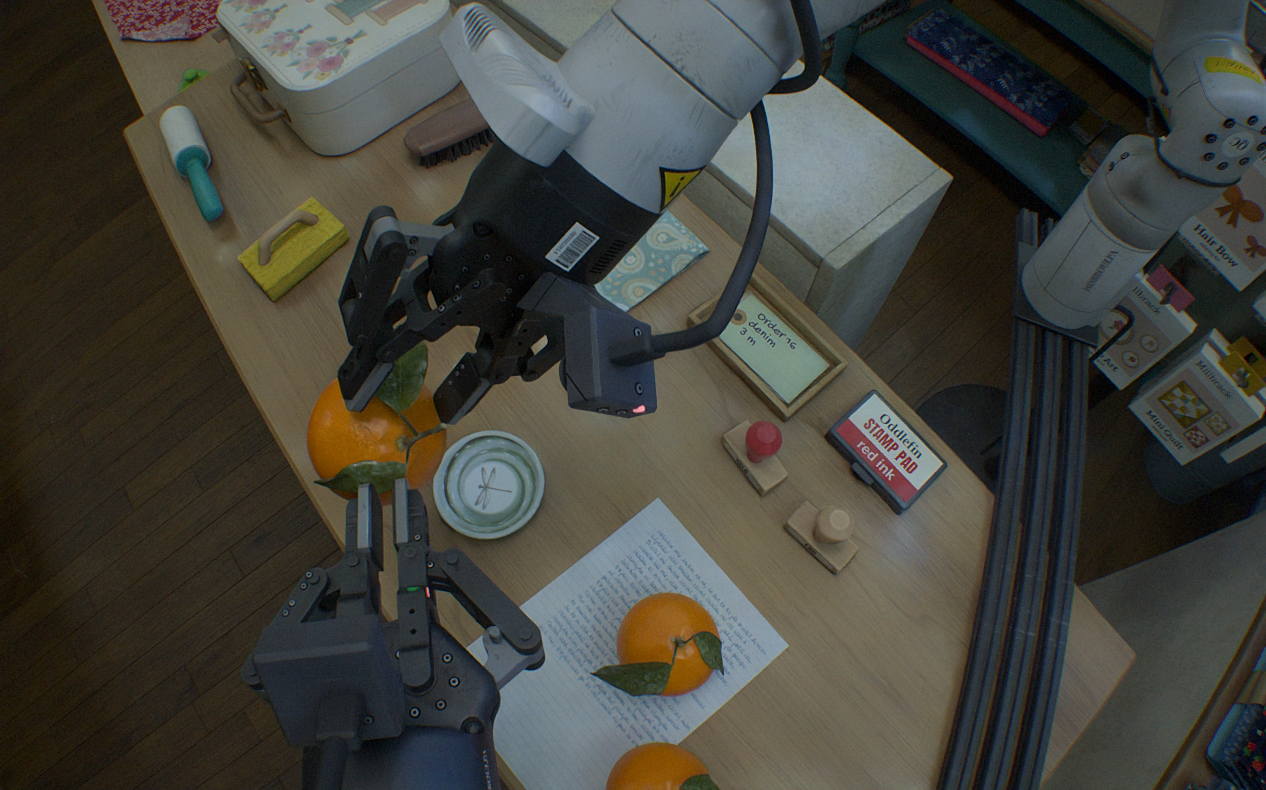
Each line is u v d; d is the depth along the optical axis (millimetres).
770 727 528
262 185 777
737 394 652
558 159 259
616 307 286
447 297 305
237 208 764
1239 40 381
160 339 1715
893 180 739
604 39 246
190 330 1724
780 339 668
